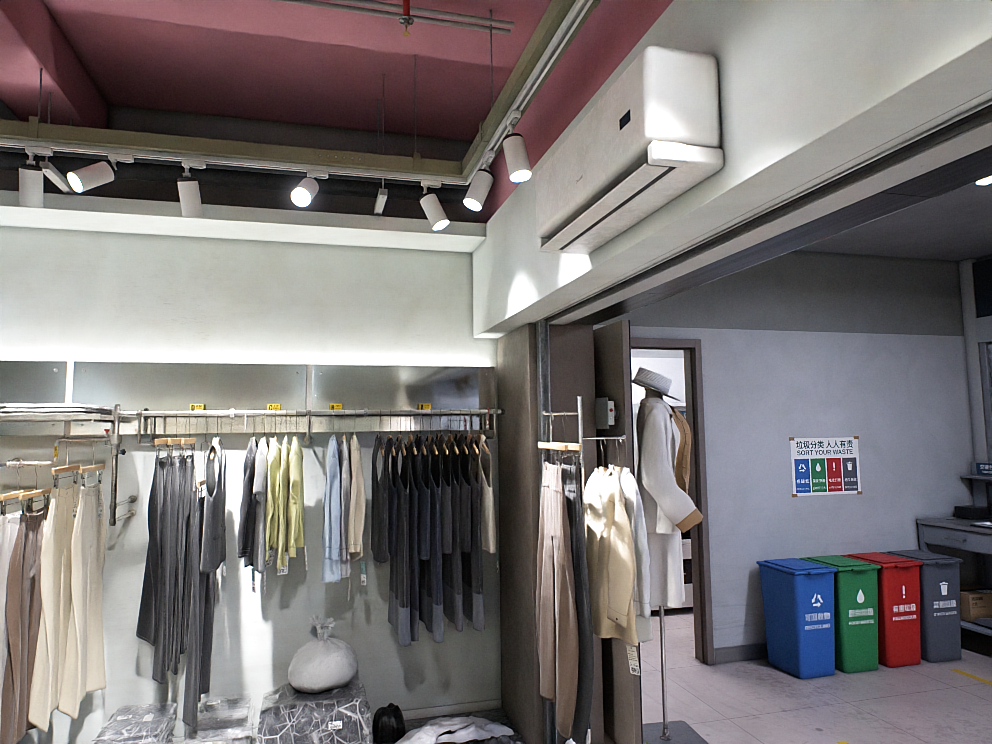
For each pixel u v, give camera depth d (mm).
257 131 3965
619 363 3493
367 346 3952
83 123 3378
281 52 3266
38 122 2798
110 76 3467
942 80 1095
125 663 3478
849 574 4477
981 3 990
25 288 3523
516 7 2939
